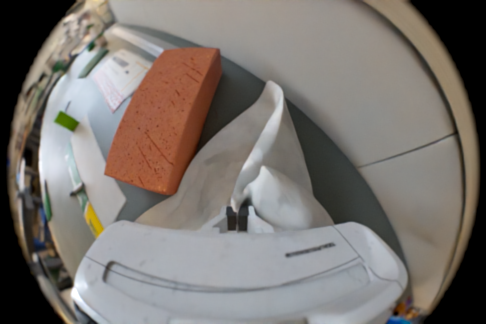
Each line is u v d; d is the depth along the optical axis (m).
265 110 0.230
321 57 0.135
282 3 0.092
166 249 0.064
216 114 0.230
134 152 0.144
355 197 0.218
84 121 0.213
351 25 0.067
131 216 0.189
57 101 0.224
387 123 0.123
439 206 0.068
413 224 0.145
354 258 0.054
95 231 0.171
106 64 0.256
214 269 0.056
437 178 0.069
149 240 0.067
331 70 0.140
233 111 0.232
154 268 0.050
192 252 0.065
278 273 0.054
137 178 0.139
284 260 0.062
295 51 0.155
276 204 0.108
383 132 0.137
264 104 0.230
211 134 0.222
